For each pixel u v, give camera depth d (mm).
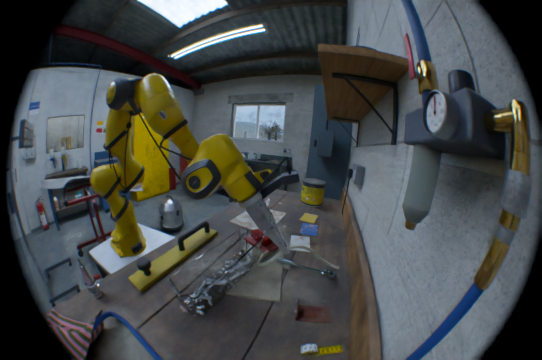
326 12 1409
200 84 3899
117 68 2292
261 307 330
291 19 1659
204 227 606
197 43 1709
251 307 326
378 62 255
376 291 285
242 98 3637
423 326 91
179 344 179
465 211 99
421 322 100
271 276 443
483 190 72
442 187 155
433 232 158
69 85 774
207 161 364
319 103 1322
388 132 416
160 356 131
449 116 70
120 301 207
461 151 93
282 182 412
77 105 1120
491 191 59
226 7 1418
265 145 3681
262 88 3444
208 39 1638
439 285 105
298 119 3340
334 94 550
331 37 1916
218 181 377
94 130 1651
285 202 1105
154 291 291
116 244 469
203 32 1968
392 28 257
